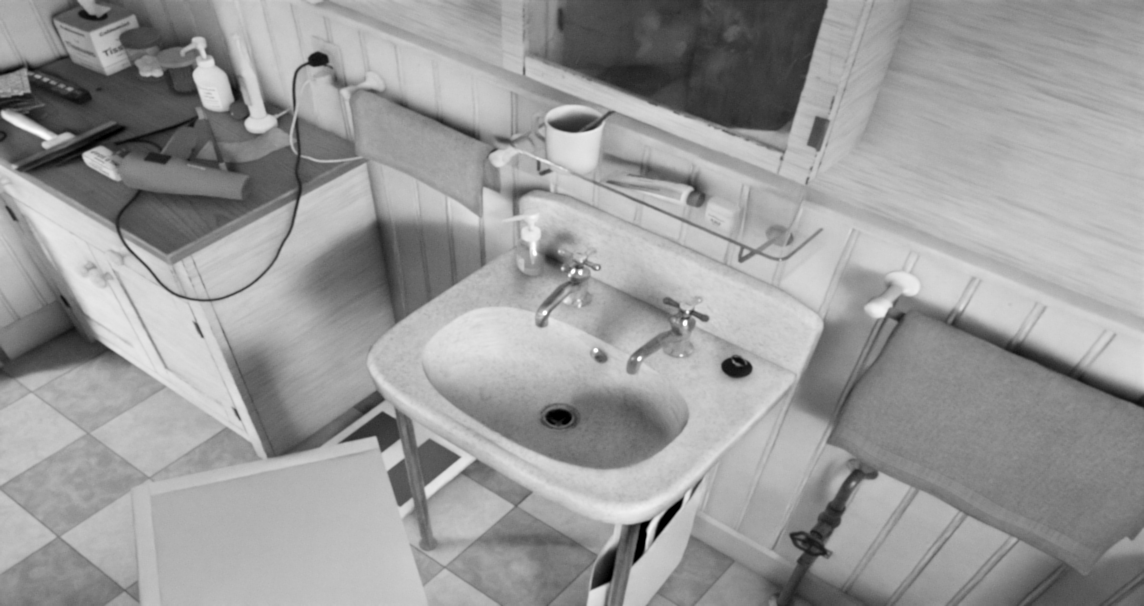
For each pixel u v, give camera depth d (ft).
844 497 5.573
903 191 4.166
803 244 4.391
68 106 6.682
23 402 8.177
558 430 5.455
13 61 7.010
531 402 5.601
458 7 5.052
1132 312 3.900
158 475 7.673
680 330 5.105
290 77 6.424
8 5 6.754
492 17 4.951
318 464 4.928
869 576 6.320
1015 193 3.852
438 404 5.008
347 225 6.751
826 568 6.573
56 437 7.921
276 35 6.185
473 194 5.604
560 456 5.323
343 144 6.423
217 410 7.627
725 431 4.911
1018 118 3.633
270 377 7.105
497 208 6.017
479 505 7.532
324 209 6.471
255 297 6.466
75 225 6.460
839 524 5.838
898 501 5.597
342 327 7.422
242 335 6.593
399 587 4.444
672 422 5.257
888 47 3.665
